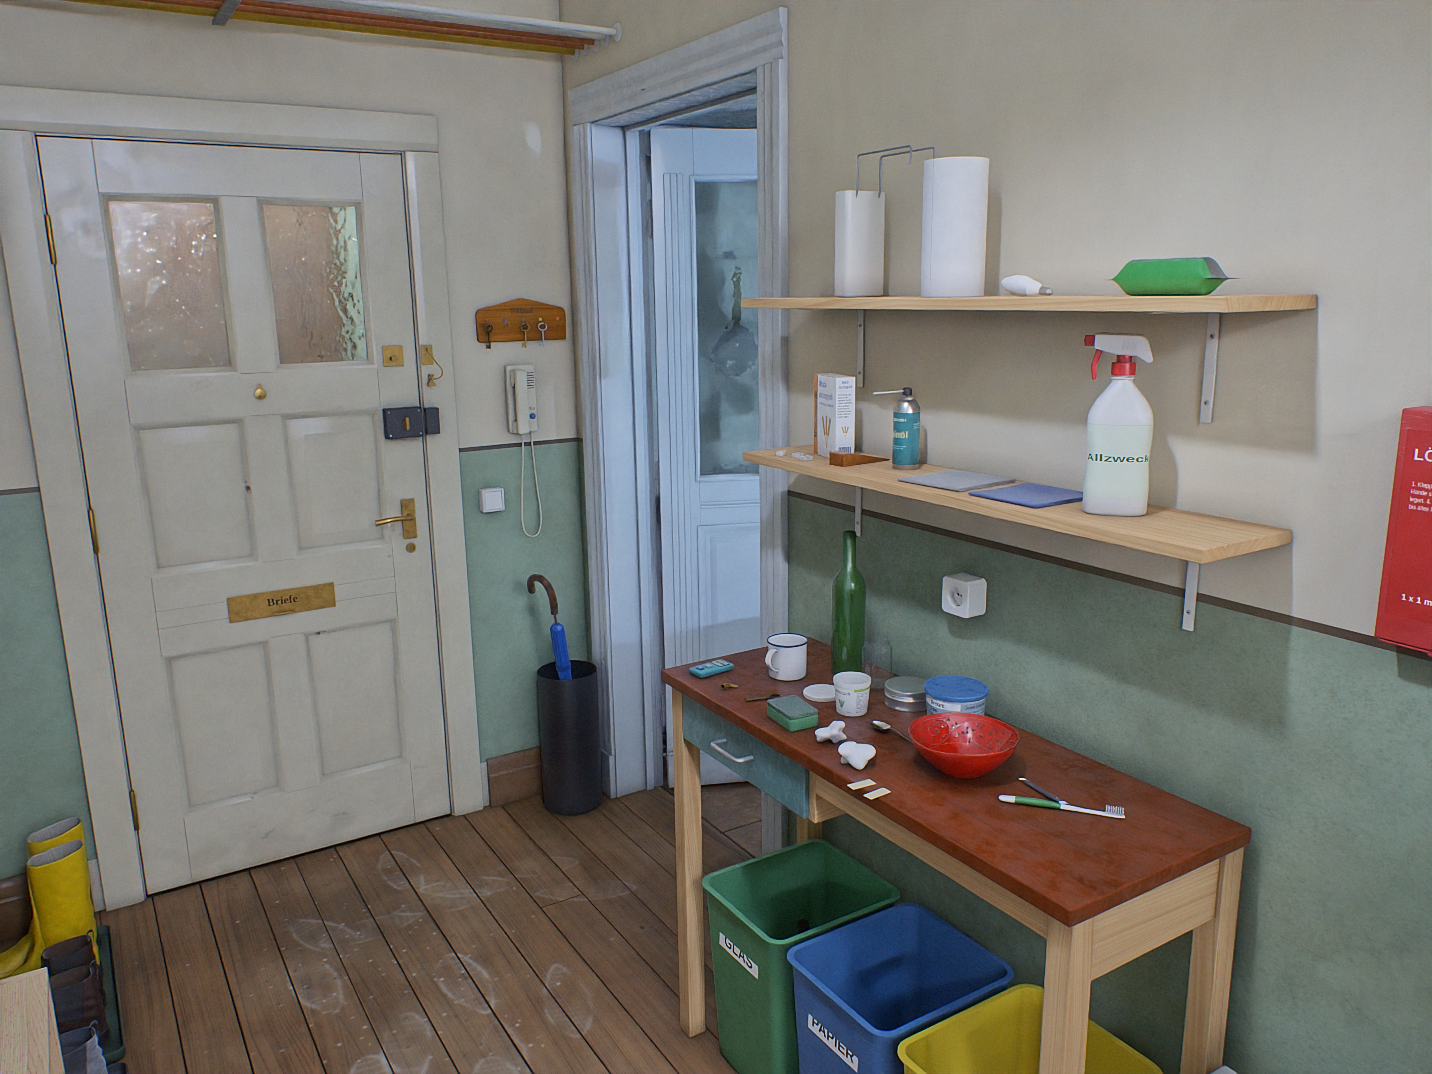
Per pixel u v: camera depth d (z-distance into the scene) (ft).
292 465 10.335
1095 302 5.002
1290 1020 5.382
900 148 6.346
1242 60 4.962
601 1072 7.894
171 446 9.725
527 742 12.160
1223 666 5.445
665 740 13.103
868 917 7.320
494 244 10.941
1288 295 4.692
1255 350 5.089
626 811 11.851
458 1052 8.126
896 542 7.479
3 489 9.094
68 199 8.970
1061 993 4.857
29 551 9.272
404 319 10.600
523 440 11.293
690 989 8.157
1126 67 5.478
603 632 11.817
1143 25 5.366
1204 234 5.233
